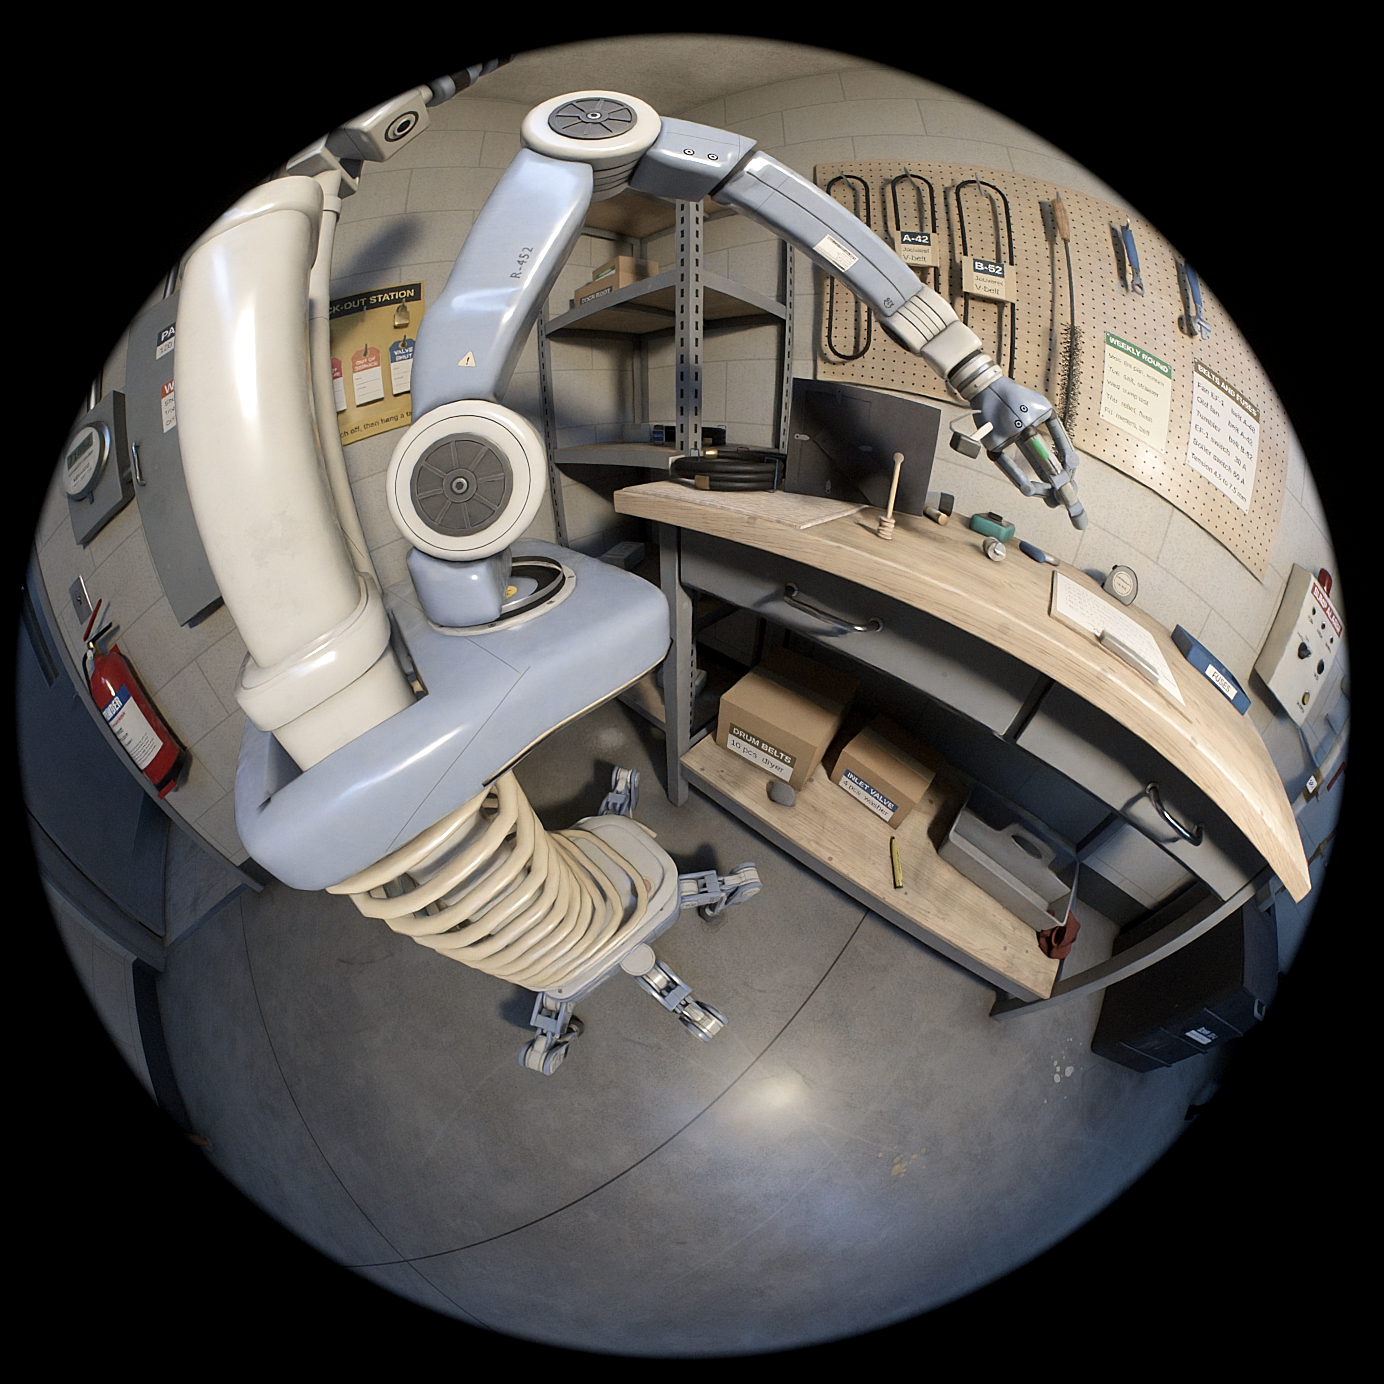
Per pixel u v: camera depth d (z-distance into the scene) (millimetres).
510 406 836
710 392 934
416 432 159
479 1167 302
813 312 596
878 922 838
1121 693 199
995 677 350
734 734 951
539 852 351
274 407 74
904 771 791
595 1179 339
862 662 497
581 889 503
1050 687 301
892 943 786
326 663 150
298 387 83
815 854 773
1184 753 144
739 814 932
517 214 85
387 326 436
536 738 253
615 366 976
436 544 210
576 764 1276
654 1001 716
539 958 425
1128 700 194
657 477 1269
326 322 118
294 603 134
